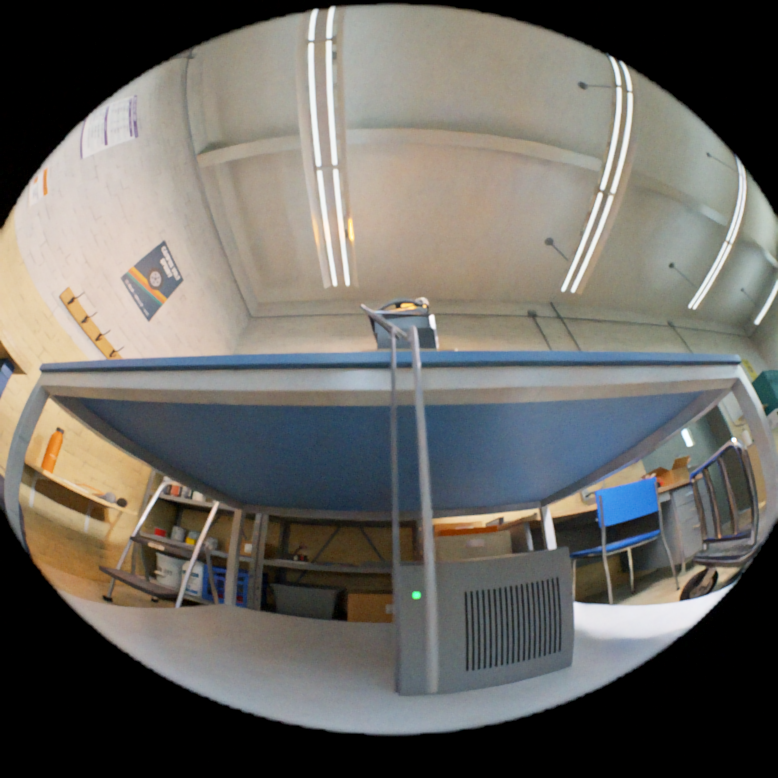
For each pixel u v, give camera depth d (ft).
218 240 8.509
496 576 1.373
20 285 2.061
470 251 10.391
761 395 7.746
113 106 1.753
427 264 10.915
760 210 4.732
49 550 1.768
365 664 1.383
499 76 4.824
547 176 7.660
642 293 11.443
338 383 1.167
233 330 10.186
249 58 3.812
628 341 10.751
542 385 1.148
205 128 5.811
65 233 2.815
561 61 3.623
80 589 1.590
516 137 6.642
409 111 6.171
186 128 4.983
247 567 5.448
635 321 11.752
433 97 5.731
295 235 9.730
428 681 0.368
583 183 7.643
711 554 1.507
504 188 8.225
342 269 8.663
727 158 3.571
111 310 4.539
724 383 1.188
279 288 11.693
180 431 1.822
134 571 3.755
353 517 4.020
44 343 2.865
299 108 4.481
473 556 4.116
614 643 0.896
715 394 1.373
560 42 2.547
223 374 1.203
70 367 1.205
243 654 1.213
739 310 11.267
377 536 6.181
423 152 7.339
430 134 6.159
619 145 4.726
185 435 1.877
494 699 0.604
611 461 2.578
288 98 5.528
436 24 3.043
